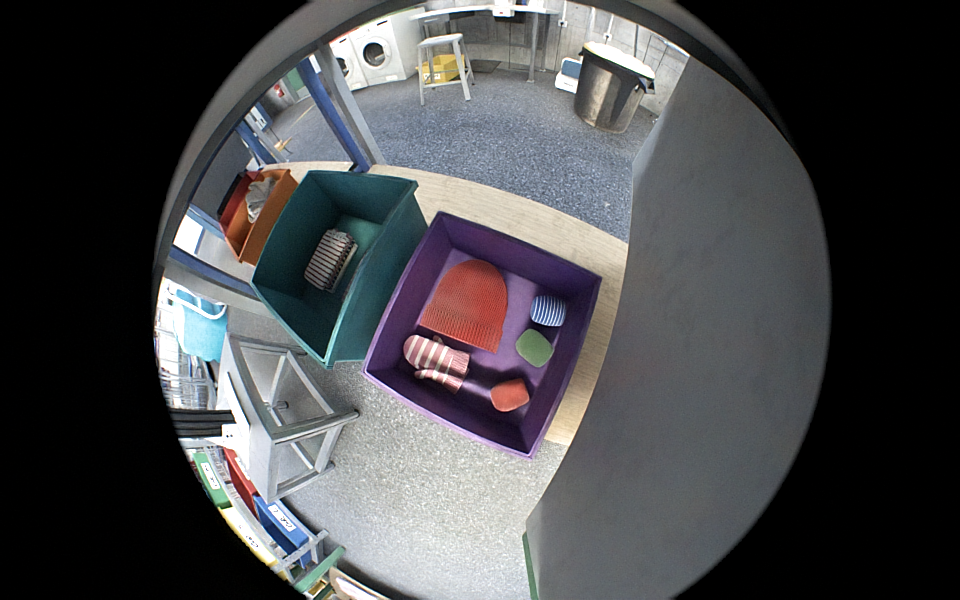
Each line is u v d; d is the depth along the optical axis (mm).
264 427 257
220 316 712
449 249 623
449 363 530
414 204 455
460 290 583
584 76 777
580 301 508
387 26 653
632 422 162
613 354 266
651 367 172
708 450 62
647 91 604
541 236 651
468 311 570
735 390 62
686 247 162
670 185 207
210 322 588
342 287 624
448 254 631
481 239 522
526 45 1077
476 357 568
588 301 450
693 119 127
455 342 578
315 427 435
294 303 521
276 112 2065
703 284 126
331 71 276
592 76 726
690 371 115
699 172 136
